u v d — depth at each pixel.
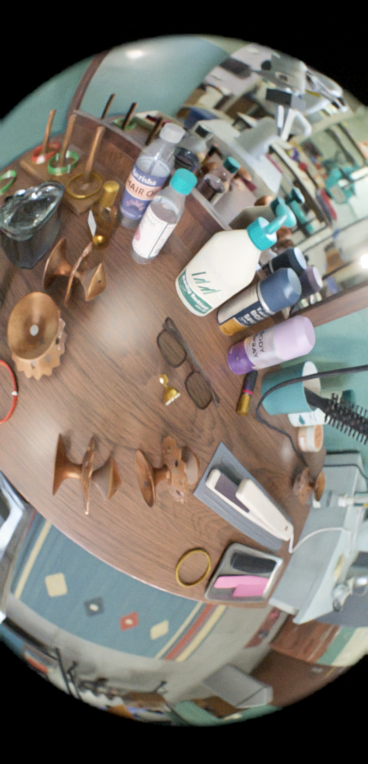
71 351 0.244
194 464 0.250
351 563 0.475
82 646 0.528
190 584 0.275
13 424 0.190
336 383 0.398
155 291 0.317
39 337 0.167
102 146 0.246
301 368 0.330
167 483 0.253
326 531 0.406
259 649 1.213
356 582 0.378
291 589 0.362
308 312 0.295
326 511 0.446
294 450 0.443
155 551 0.261
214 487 0.303
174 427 0.305
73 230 0.254
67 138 0.166
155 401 0.296
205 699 0.654
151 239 0.258
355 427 0.263
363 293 0.207
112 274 0.284
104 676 0.455
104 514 0.236
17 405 0.196
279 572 0.373
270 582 0.365
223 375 0.363
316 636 0.910
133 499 0.260
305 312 0.299
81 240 0.261
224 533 0.325
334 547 0.353
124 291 0.291
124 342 0.283
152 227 0.239
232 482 0.321
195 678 0.789
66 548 0.716
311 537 0.432
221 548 0.317
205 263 0.265
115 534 0.238
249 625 1.187
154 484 0.214
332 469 0.512
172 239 0.347
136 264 0.305
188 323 0.340
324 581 0.318
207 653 0.933
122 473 0.258
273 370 0.437
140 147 0.226
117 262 0.289
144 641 0.755
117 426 0.264
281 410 0.374
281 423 0.432
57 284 0.239
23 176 0.189
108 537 0.232
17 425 0.193
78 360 0.248
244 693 0.460
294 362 0.443
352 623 0.271
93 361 0.258
